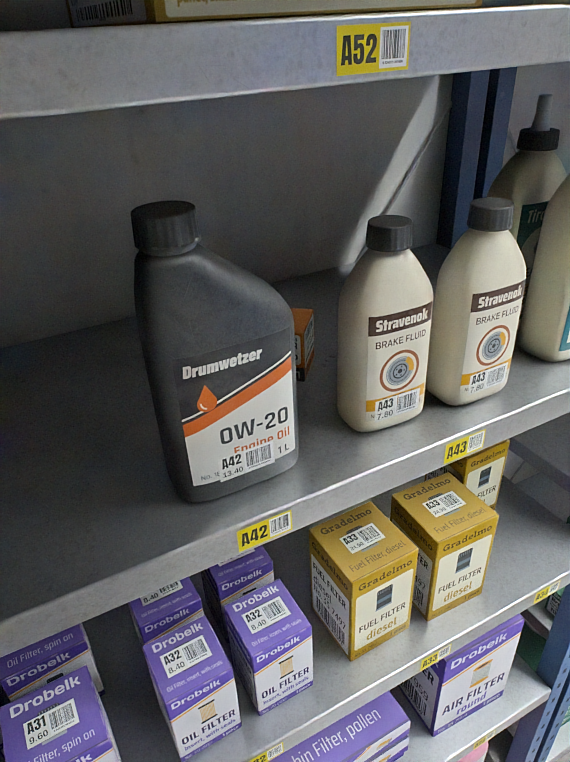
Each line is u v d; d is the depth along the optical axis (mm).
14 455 544
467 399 570
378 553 679
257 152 777
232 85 296
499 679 1013
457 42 345
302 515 485
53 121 648
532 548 871
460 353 540
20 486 506
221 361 412
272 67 301
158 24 269
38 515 474
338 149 832
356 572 657
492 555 863
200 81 288
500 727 1024
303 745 886
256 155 778
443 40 340
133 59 269
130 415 591
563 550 865
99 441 556
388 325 485
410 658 731
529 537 890
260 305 411
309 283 867
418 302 488
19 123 634
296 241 871
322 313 776
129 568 423
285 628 641
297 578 844
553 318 611
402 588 707
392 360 506
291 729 664
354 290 481
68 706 586
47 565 429
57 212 695
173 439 438
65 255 722
